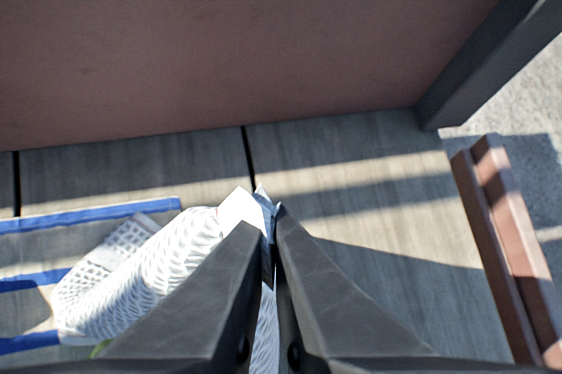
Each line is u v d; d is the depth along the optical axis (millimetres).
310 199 507
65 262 448
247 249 102
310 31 392
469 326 490
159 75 406
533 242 545
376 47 433
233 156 509
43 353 421
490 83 473
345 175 523
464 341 484
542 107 1504
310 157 523
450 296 497
